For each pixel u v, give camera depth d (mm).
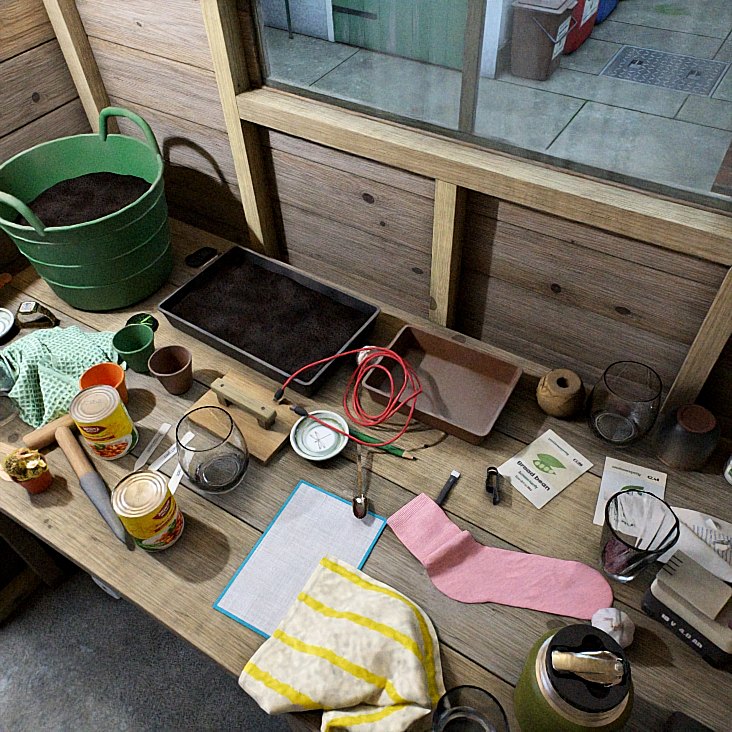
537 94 3653
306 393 1138
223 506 1018
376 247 1289
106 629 1760
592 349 1160
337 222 1307
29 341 1168
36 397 1129
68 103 1421
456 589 913
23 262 1471
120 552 974
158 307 1246
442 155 1014
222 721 1601
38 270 1263
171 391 1161
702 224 874
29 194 1318
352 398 1151
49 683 1677
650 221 896
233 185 1409
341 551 958
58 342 1194
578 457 1051
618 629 828
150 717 1614
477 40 916
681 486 1012
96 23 1311
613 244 1001
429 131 1055
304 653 849
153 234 1255
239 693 1641
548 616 888
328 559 946
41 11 1302
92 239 1160
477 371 1172
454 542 937
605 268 1037
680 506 990
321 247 1381
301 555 956
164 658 1704
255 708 1617
